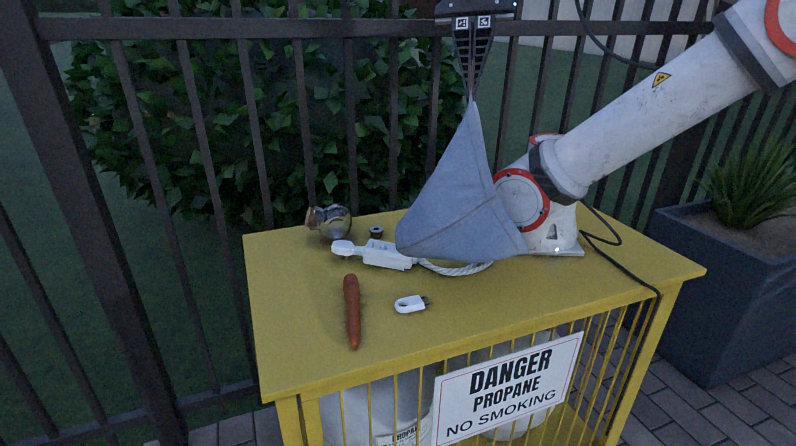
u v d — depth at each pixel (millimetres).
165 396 1065
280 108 1707
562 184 655
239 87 1708
